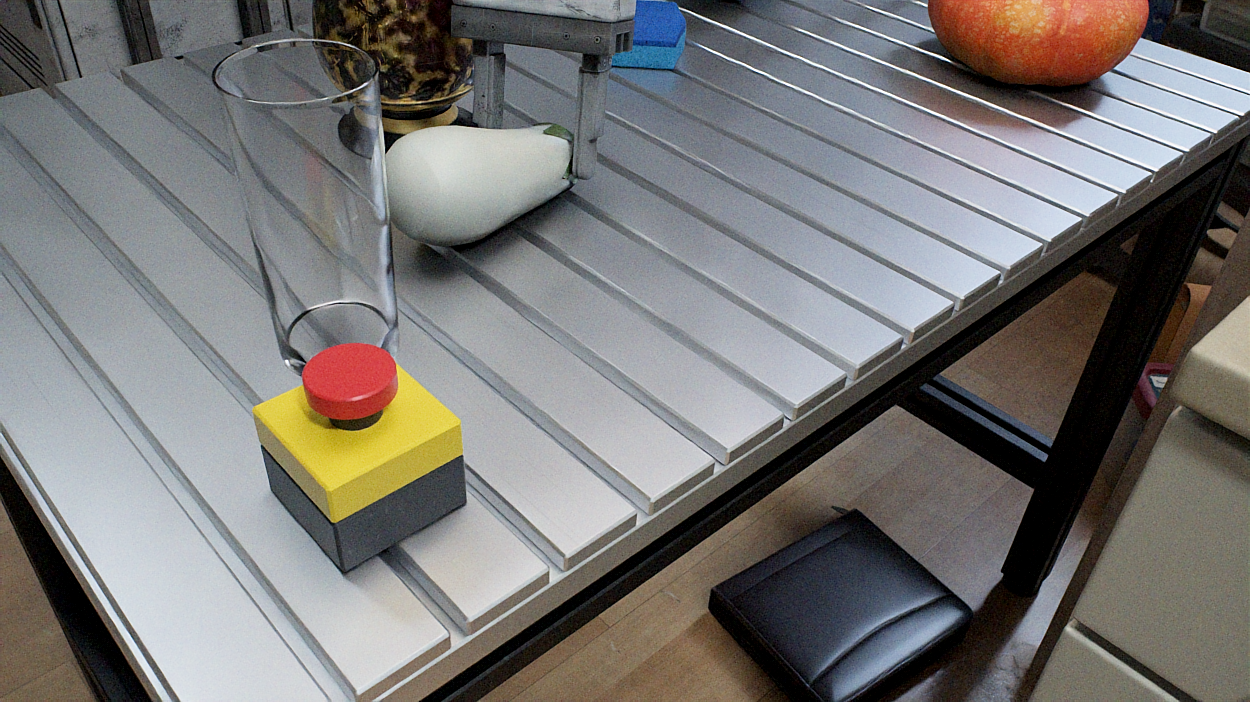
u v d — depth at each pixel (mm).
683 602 1341
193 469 504
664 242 686
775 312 629
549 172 682
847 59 948
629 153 784
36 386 547
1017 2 855
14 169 726
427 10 685
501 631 463
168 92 834
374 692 419
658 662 1268
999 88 911
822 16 1044
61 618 1017
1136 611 569
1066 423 1206
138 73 860
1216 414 479
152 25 1182
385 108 732
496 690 1227
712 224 717
